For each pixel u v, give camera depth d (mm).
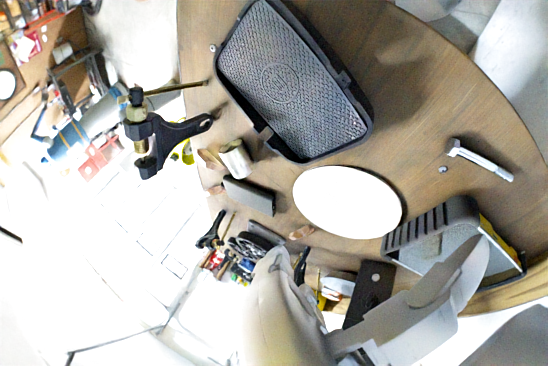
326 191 232
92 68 1608
